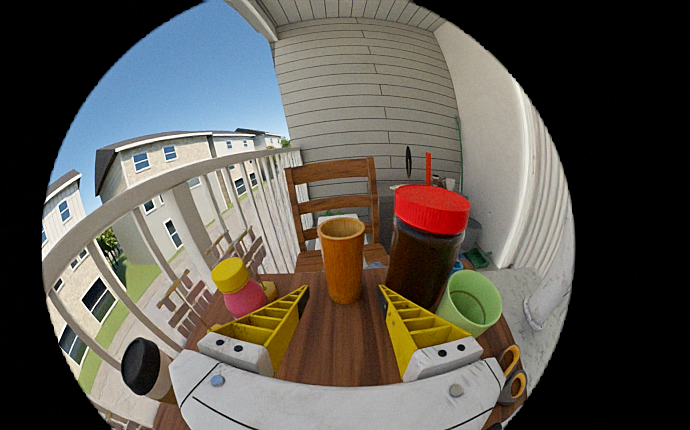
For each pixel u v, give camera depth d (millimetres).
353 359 154
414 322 75
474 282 112
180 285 266
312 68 904
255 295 161
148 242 198
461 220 97
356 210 1725
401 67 713
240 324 85
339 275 194
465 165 1076
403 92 899
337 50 731
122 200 129
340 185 1596
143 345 76
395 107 1024
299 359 166
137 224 177
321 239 180
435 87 730
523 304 133
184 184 266
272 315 108
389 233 1197
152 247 207
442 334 60
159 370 72
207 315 240
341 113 1172
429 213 107
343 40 630
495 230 814
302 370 153
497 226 780
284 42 692
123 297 133
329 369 150
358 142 1317
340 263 183
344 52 737
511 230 598
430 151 1190
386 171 1429
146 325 165
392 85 882
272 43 695
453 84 597
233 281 139
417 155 1256
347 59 790
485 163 755
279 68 916
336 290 212
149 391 50
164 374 75
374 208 690
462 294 127
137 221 174
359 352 160
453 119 881
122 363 54
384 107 1053
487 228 931
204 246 332
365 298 225
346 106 1122
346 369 146
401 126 1127
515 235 566
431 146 1155
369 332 179
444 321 65
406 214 129
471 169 997
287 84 1033
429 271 131
